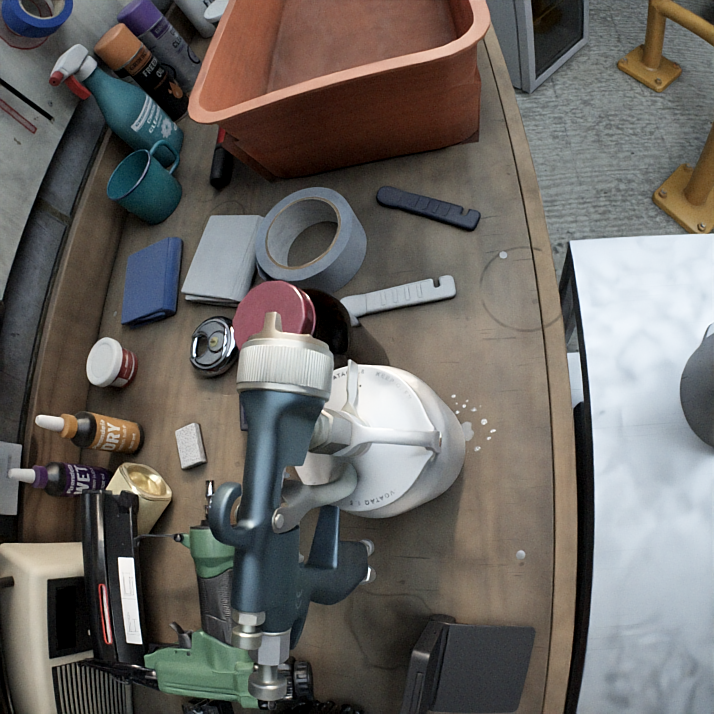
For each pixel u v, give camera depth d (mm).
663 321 473
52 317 490
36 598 299
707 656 325
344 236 406
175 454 458
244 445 430
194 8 661
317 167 484
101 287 574
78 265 533
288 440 149
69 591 334
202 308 503
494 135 434
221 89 439
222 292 470
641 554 408
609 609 401
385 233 444
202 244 505
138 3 501
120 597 345
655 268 493
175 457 457
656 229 1165
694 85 1222
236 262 476
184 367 488
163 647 337
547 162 1365
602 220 1240
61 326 503
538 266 377
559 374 345
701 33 901
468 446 355
